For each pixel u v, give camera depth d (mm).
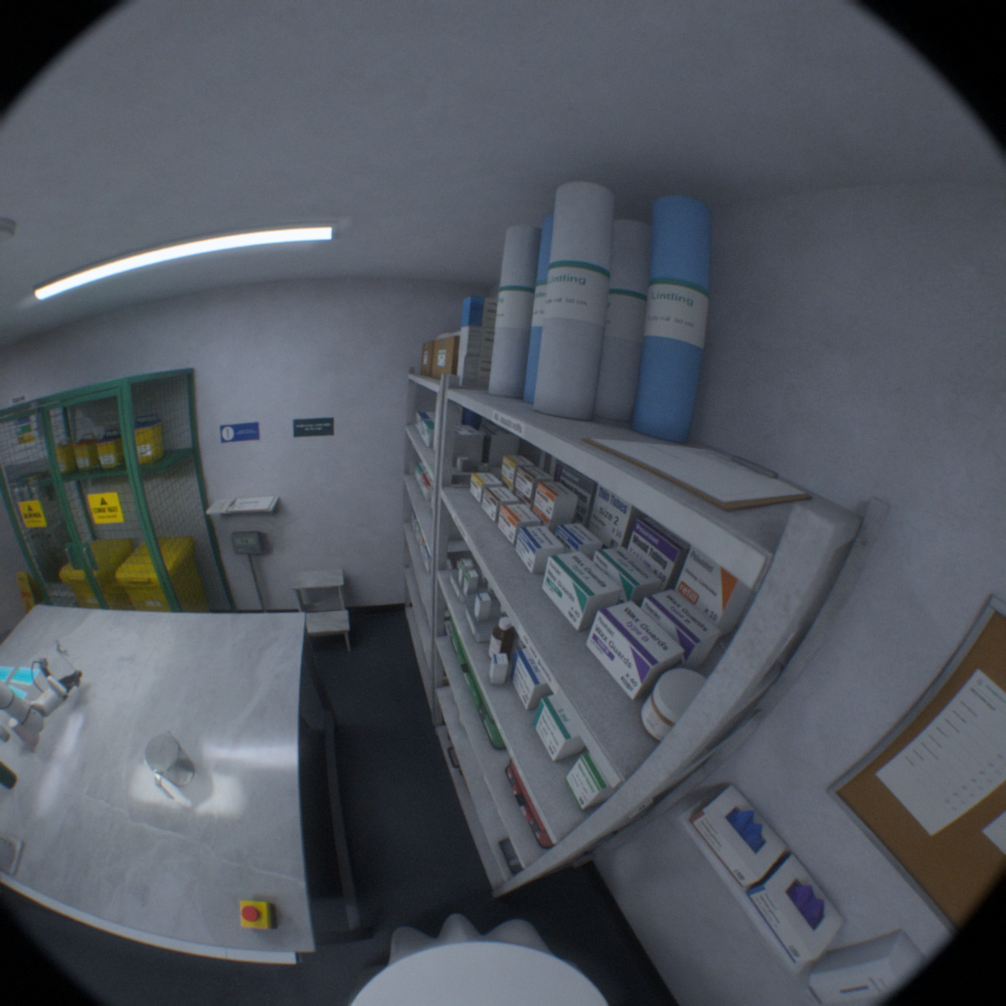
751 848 361
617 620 493
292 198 621
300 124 316
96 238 368
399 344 1970
